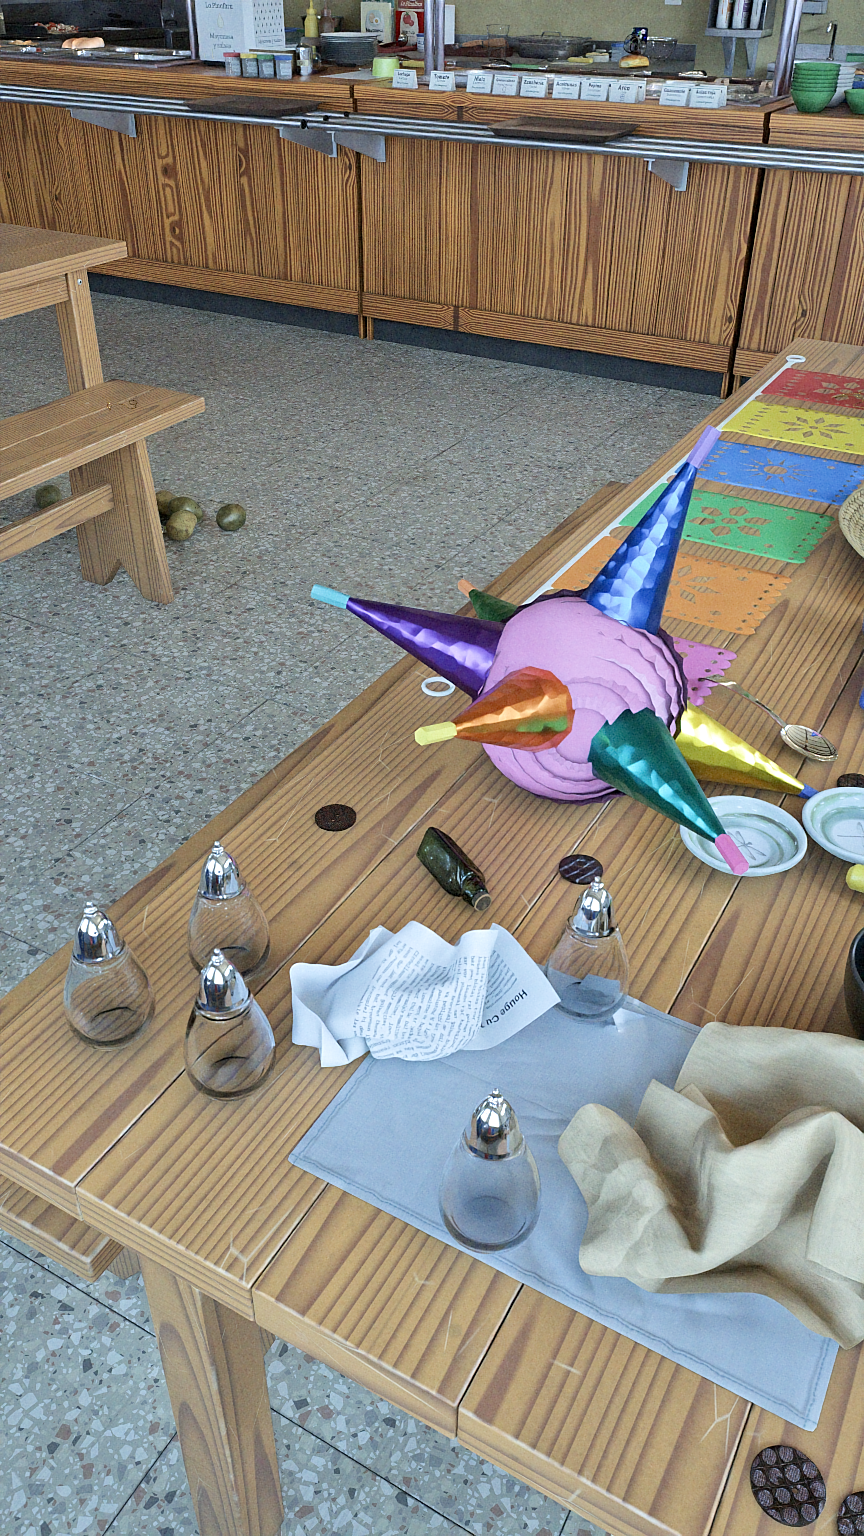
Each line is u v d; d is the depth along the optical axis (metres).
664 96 3.816
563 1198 0.674
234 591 2.941
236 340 4.787
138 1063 0.754
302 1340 0.628
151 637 2.741
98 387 2.822
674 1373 0.593
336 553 3.128
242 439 3.838
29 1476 1.246
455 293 4.494
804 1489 0.548
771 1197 0.597
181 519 3.161
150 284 5.238
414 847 0.935
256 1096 0.733
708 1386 0.588
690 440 1.710
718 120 3.732
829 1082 0.702
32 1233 0.984
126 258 5.168
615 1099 0.732
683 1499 0.546
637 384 4.349
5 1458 1.261
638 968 0.827
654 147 3.698
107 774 2.289
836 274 3.810
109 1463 1.257
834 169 3.365
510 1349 0.602
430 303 4.553
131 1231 0.669
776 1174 0.599
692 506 1.508
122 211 5.070
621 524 1.460
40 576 2.999
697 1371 0.593
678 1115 0.683
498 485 3.530
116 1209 0.667
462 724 0.809
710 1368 0.595
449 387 4.303
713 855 0.916
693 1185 0.650
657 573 0.911
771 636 1.226
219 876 0.766
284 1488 1.237
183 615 2.837
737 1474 0.555
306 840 0.942
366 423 3.974
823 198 3.721
